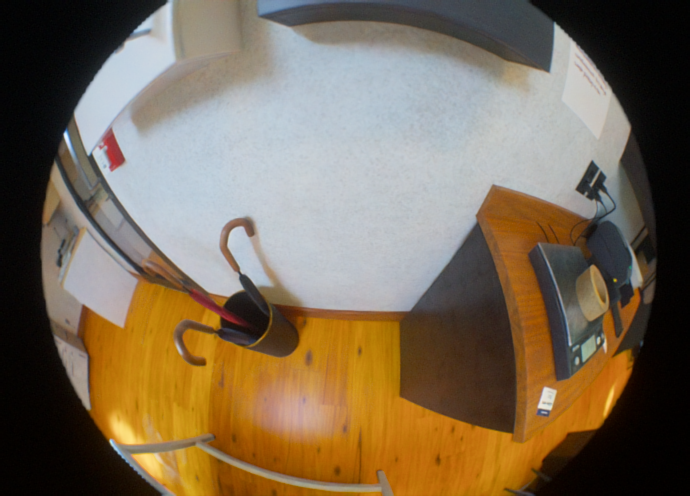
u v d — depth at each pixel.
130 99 0.059
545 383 0.143
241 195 0.387
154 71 0.051
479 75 0.154
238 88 0.194
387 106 0.232
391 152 0.300
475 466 0.430
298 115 0.249
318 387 0.874
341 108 0.240
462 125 0.235
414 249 0.526
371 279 0.686
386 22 0.115
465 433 0.625
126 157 0.226
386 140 0.282
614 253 0.164
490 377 0.255
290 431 0.700
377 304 0.902
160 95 0.148
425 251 0.531
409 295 0.801
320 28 0.129
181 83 0.150
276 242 0.531
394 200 0.389
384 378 0.904
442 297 0.561
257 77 0.185
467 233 0.454
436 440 0.635
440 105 0.216
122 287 0.938
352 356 0.984
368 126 0.264
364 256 0.566
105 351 0.593
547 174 0.253
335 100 0.229
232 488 0.313
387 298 0.834
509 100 0.169
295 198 0.397
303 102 0.230
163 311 1.041
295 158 0.317
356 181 0.357
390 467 0.553
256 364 0.927
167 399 0.633
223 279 0.799
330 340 1.038
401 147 0.290
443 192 0.358
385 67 0.180
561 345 0.155
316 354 0.988
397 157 0.307
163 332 0.940
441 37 0.121
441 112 0.226
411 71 0.179
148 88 0.071
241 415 0.718
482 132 0.235
